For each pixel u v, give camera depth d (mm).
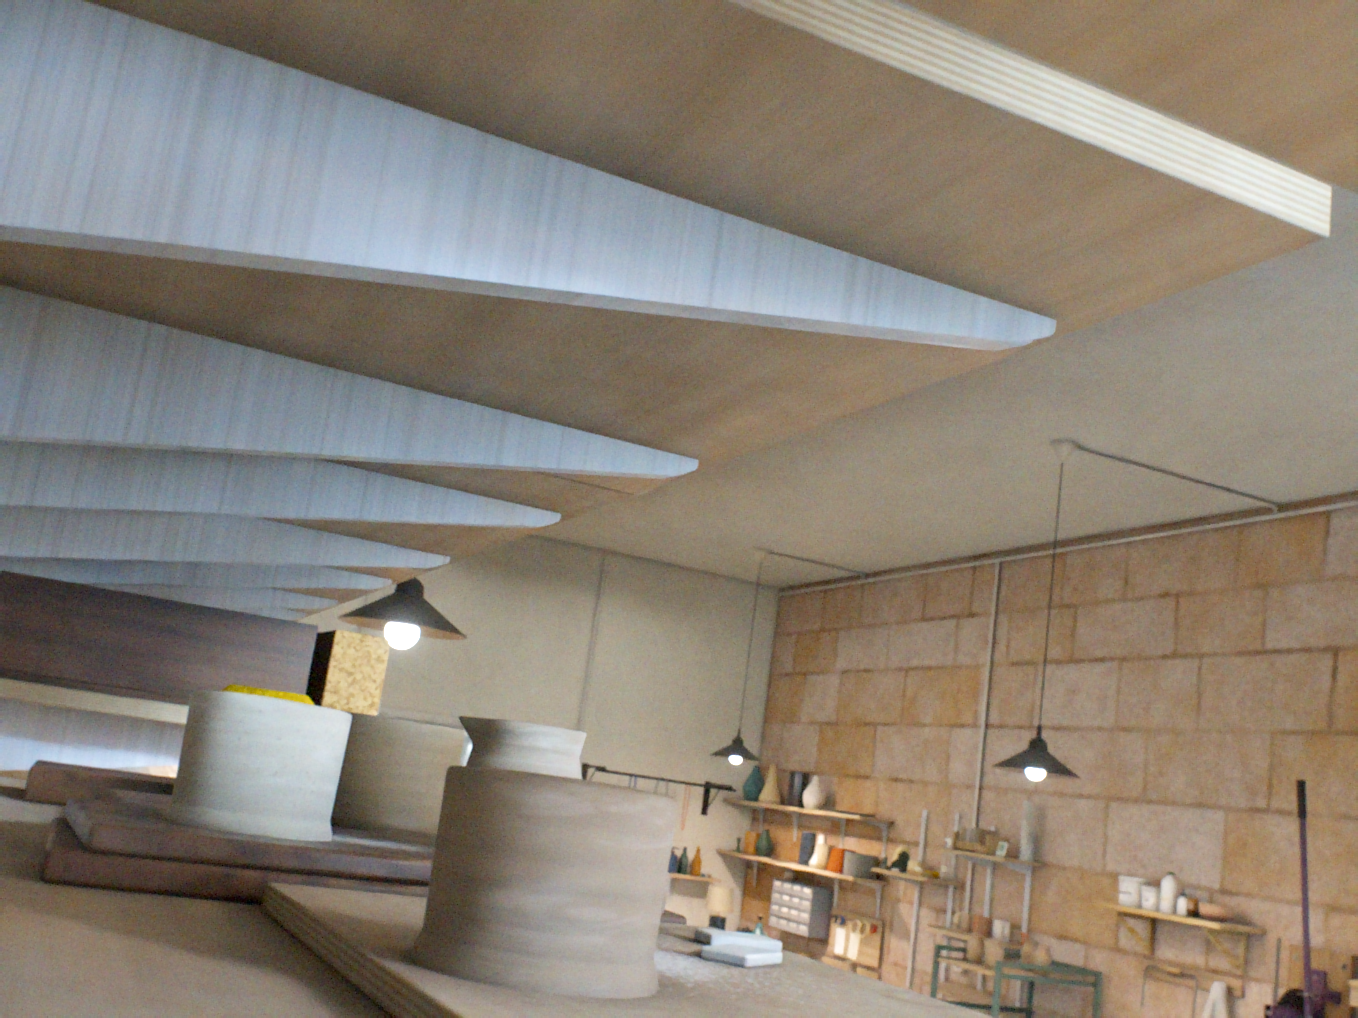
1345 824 5532
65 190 387
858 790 8812
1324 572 5879
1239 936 5828
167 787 1132
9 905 498
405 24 384
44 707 1398
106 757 1416
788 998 455
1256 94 244
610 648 9719
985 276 497
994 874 7434
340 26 390
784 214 469
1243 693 6141
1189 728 6390
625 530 8953
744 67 381
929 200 444
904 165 424
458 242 433
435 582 9257
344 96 423
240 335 700
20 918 471
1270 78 239
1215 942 5776
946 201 443
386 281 435
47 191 385
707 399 694
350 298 619
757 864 9801
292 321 665
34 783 1094
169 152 400
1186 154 410
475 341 655
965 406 5416
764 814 9869
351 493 977
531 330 627
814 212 464
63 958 406
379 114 427
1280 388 4747
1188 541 6631
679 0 354
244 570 1493
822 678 9501
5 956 394
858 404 667
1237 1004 5828
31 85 386
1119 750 6767
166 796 985
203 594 1778
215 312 668
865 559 8780
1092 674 7048
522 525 1027
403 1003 378
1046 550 7550
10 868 615
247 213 407
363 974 422
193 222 400
